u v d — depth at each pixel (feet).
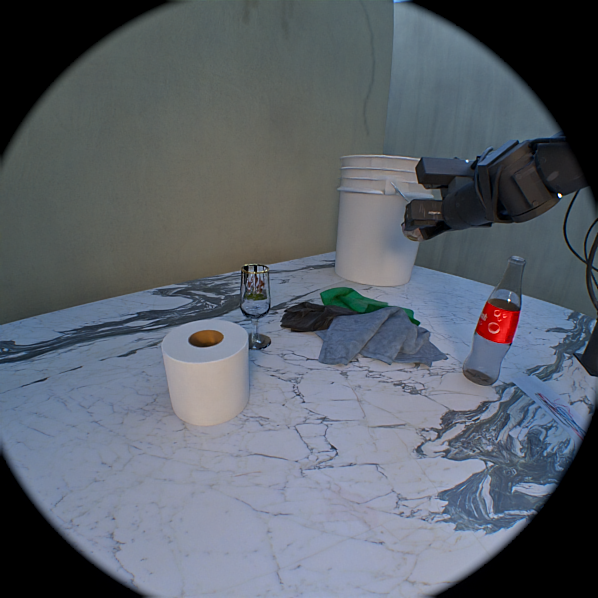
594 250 0.635
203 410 1.097
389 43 4.076
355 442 1.094
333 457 1.027
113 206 2.357
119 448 0.993
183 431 1.100
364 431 1.147
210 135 2.740
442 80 7.063
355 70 3.777
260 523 0.793
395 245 2.661
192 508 0.819
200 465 0.965
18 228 1.896
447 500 0.860
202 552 0.701
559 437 1.066
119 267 2.561
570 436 1.058
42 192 1.942
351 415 1.228
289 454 1.032
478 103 6.610
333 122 3.828
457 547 0.709
